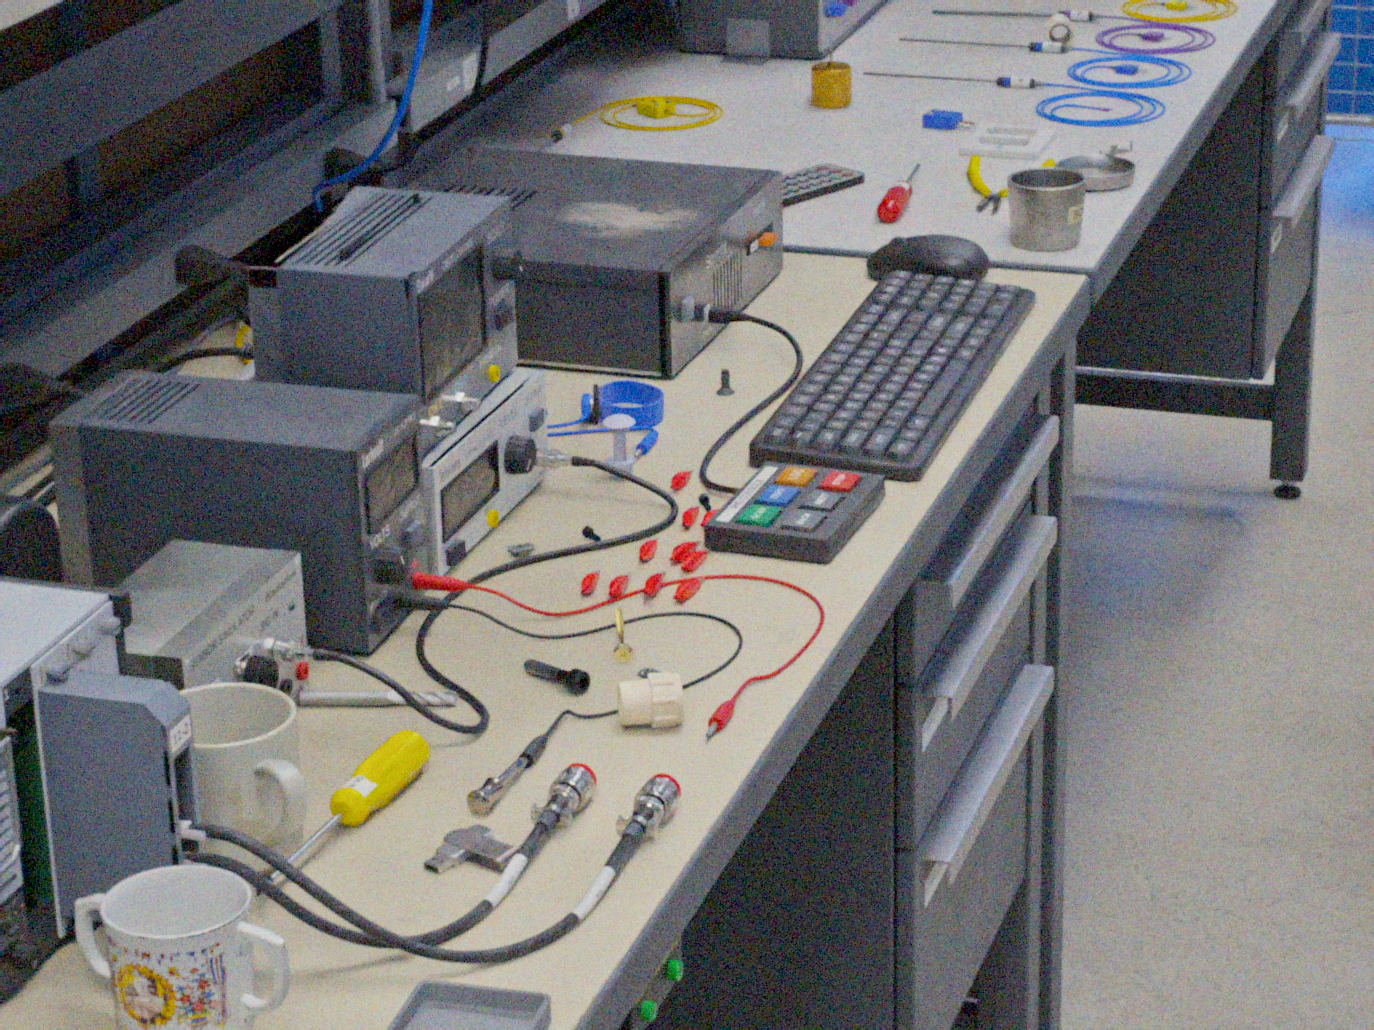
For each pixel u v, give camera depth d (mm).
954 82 3575
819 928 2705
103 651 1869
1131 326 4369
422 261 2292
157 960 1723
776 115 3467
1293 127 4380
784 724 2115
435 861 1938
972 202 3162
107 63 2589
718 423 2620
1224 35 3739
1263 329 4316
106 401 2258
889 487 2485
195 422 2216
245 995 1756
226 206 2782
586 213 2829
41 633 1825
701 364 2750
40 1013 1798
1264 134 4222
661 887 1914
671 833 1976
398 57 3183
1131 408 4876
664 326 2694
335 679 2189
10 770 1771
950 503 2501
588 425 2622
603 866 1915
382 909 1897
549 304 2721
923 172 3260
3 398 2431
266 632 2095
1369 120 5886
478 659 2213
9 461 2577
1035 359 2754
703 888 1970
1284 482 4846
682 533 2410
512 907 1896
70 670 1822
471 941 1860
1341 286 5749
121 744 1794
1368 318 5588
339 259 2301
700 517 2438
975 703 2819
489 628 2260
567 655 2216
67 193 2726
